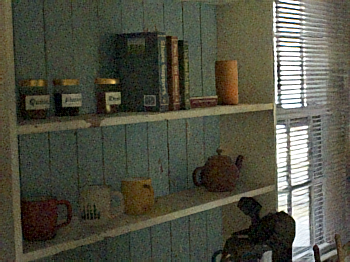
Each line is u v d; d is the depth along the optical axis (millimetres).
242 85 2577
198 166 2520
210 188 2394
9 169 1569
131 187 2011
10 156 1566
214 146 2602
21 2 1858
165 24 2358
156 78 2049
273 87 2524
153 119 1977
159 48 2043
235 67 2453
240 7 2561
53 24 1950
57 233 1806
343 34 3575
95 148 2090
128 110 2106
